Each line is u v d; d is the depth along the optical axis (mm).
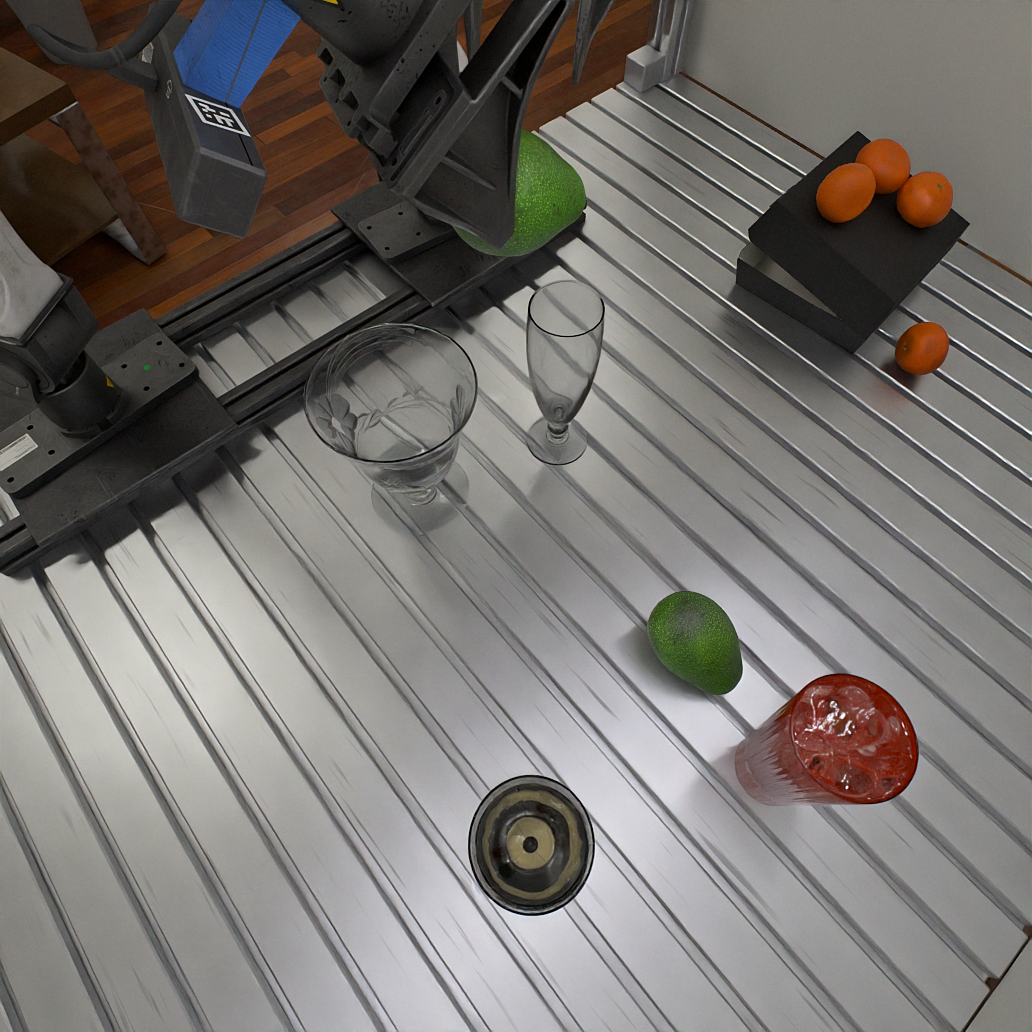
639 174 855
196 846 518
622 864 510
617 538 622
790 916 483
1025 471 651
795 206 663
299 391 690
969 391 696
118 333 693
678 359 727
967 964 479
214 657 574
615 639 578
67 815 518
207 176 245
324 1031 455
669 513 642
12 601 598
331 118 2053
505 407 691
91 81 2151
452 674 565
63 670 570
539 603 593
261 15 255
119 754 538
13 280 472
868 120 797
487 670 567
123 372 657
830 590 597
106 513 632
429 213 303
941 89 721
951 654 569
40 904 491
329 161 1960
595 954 474
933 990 463
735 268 780
